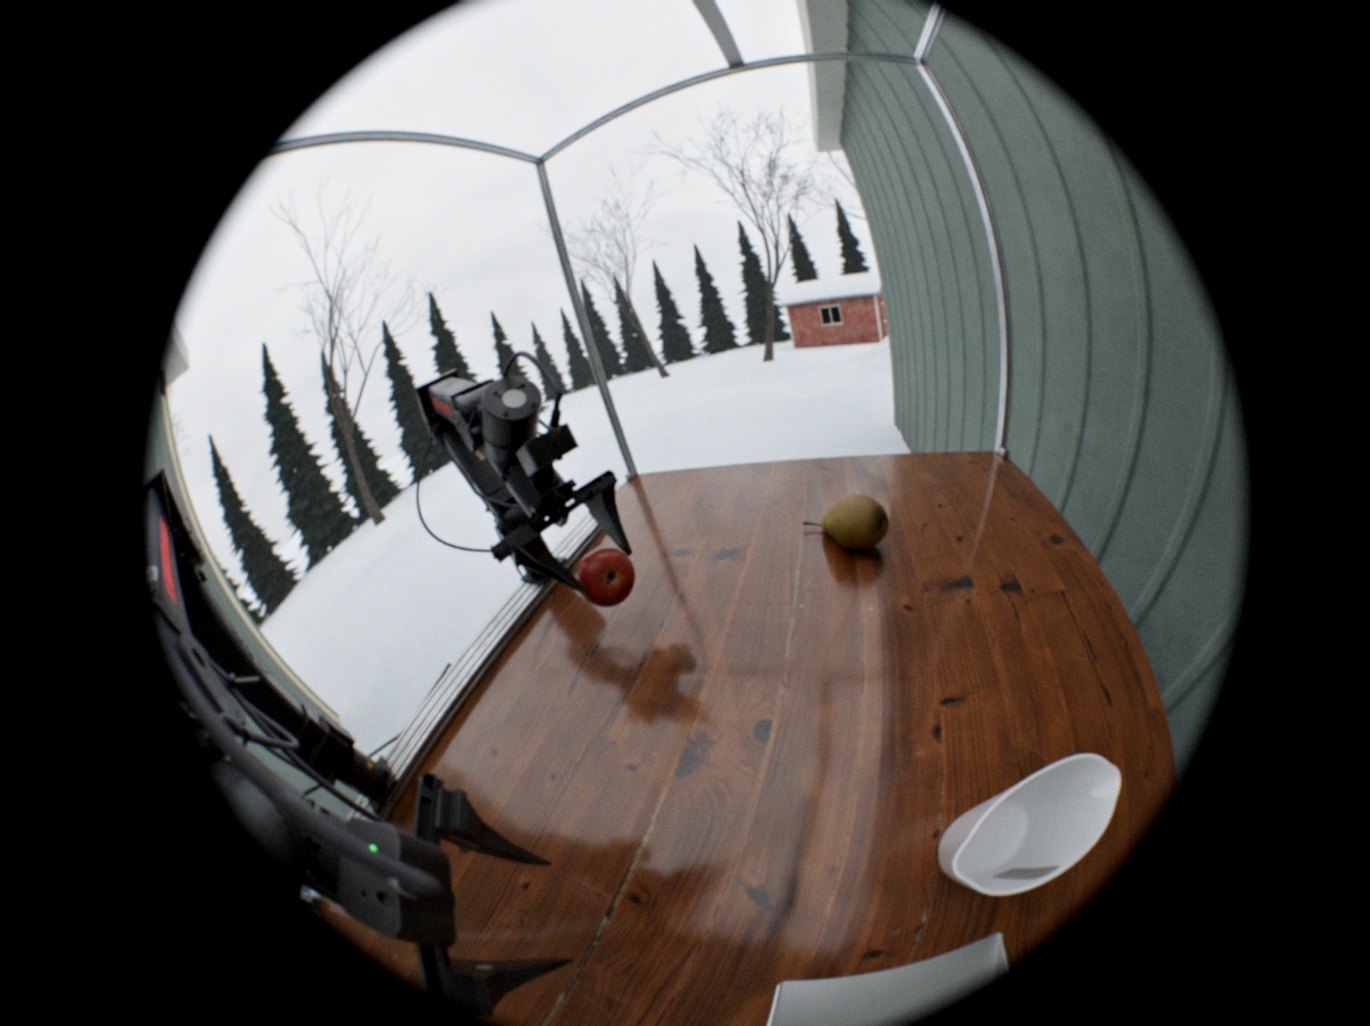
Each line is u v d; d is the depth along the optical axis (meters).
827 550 0.426
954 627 0.256
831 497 0.535
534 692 0.324
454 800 0.095
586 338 0.668
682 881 0.129
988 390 0.928
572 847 0.158
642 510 0.672
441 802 0.090
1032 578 0.248
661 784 0.213
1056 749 0.092
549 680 0.339
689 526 0.572
